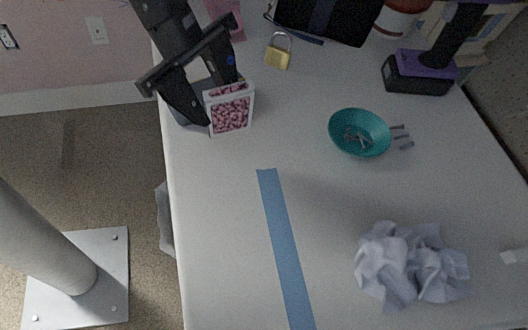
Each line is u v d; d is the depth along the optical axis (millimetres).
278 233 475
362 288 437
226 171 523
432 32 1091
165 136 554
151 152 1440
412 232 451
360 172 527
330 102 597
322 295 435
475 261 461
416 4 622
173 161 530
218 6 703
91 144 1454
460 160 542
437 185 519
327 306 429
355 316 423
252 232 475
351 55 658
